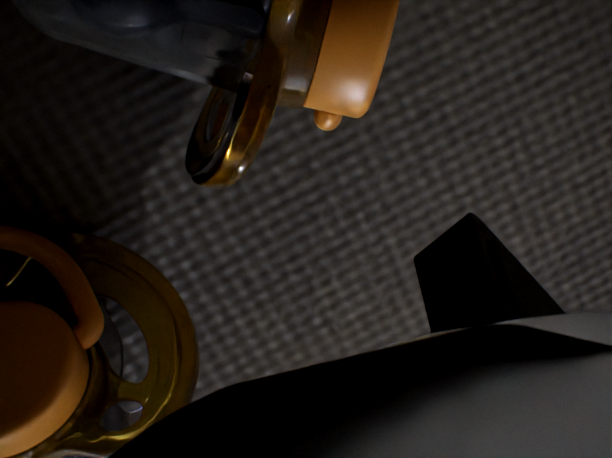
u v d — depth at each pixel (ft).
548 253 0.941
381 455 0.168
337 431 0.175
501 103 0.859
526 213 0.915
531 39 0.839
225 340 0.894
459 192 0.887
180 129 0.797
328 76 0.672
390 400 0.179
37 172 0.783
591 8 0.840
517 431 0.166
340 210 0.865
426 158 0.864
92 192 0.802
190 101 0.789
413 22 0.806
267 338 0.904
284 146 0.826
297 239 0.867
